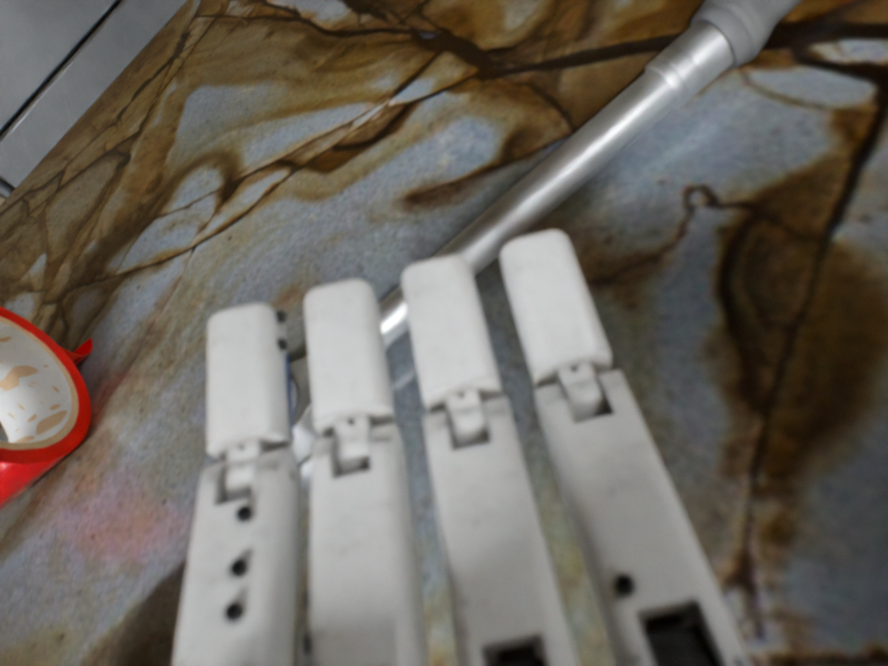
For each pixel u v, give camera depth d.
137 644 0.250
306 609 0.215
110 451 0.320
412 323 0.121
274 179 0.354
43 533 0.319
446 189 0.274
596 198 0.228
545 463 0.193
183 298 0.348
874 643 0.135
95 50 0.916
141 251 0.401
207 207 0.381
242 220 0.352
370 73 0.350
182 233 0.383
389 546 0.094
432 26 0.338
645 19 0.256
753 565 0.153
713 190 0.205
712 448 0.170
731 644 0.077
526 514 0.094
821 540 0.148
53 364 0.348
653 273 0.203
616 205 0.222
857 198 0.179
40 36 0.903
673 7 0.251
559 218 0.233
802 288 0.176
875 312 0.164
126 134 0.508
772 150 0.200
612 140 0.217
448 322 0.118
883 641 0.134
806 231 0.183
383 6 0.377
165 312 0.352
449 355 0.115
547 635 0.082
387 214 0.287
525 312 0.118
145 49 0.581
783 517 0.154
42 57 0.914
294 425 0.233
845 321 0.167
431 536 0.203
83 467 0.326
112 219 0.447
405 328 0.234
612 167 0.231
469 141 0.280
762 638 0.146
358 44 0.372
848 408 0.157
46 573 0.302
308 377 0.241
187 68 0.502
